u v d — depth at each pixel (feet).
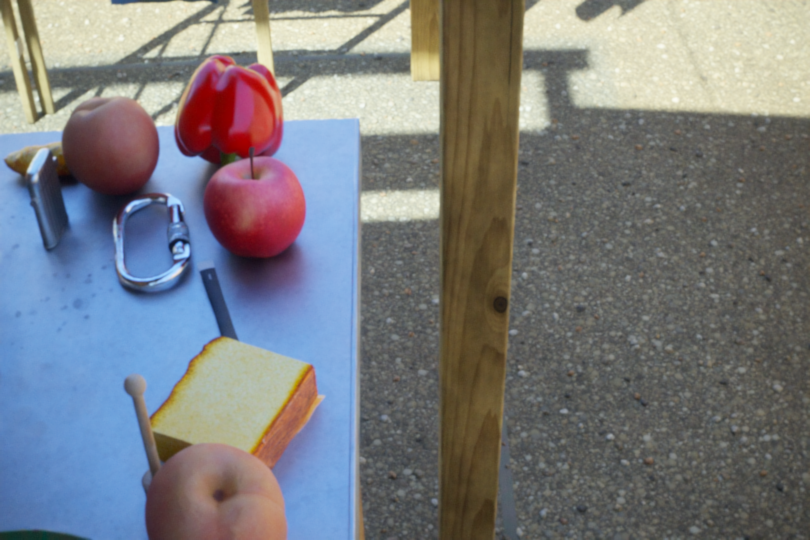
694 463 5.960
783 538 5.570
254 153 2.855
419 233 7.424
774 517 5.671
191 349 2.518
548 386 6.407
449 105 3.331
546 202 7.637
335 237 2.793
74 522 2.168
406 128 8.311
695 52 9.072
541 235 7.384
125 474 2.257
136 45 9.332
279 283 2.674
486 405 4.193
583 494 5.836
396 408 6.313
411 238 7.388
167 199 2.858
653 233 7.378
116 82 8.906
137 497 2.214
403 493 5.875
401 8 9.661
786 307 6.831
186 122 2.818
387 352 6.634
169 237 2.737
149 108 8.606
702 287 6.974
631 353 6.580
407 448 6.099
